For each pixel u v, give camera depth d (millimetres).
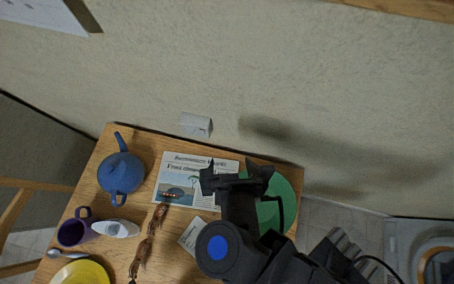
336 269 576
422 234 1076
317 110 383
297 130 484
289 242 233
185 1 237
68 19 276
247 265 190
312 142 529
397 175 604
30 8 274
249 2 219
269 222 647
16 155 874
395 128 376
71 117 935
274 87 349
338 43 239
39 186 792
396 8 177
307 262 233
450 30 196
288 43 257
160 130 774
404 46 223
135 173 626
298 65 288
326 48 250
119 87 502
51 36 369
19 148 879
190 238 645
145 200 684
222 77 359
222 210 302
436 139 377
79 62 434
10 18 306
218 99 437
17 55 475
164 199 679
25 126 882
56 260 625
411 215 1150
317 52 259
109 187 600
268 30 246
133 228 624
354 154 535
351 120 387
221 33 268
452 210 827
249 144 671
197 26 267
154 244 642
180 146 747
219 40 280
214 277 195
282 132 516
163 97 494
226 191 296
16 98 854
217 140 716
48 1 254
